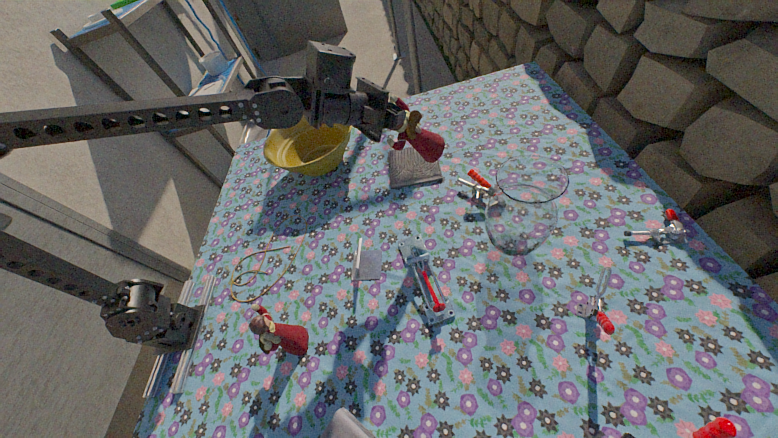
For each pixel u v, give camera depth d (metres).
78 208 1.132
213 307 0.736
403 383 0.525
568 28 0.921
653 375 0.446
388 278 0.660
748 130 0.511
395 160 0.878
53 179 1.073
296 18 3.513
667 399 0.426
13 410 0.855
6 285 0.896
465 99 0.999
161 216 1.490
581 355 0.484
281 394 0.567
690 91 0.602
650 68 0.674
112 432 1.082
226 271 0.799
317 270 0.724
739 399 0.408
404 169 0.841
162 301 0.636
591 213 0.631
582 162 0.718
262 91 0.410
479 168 0.792
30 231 0.979
